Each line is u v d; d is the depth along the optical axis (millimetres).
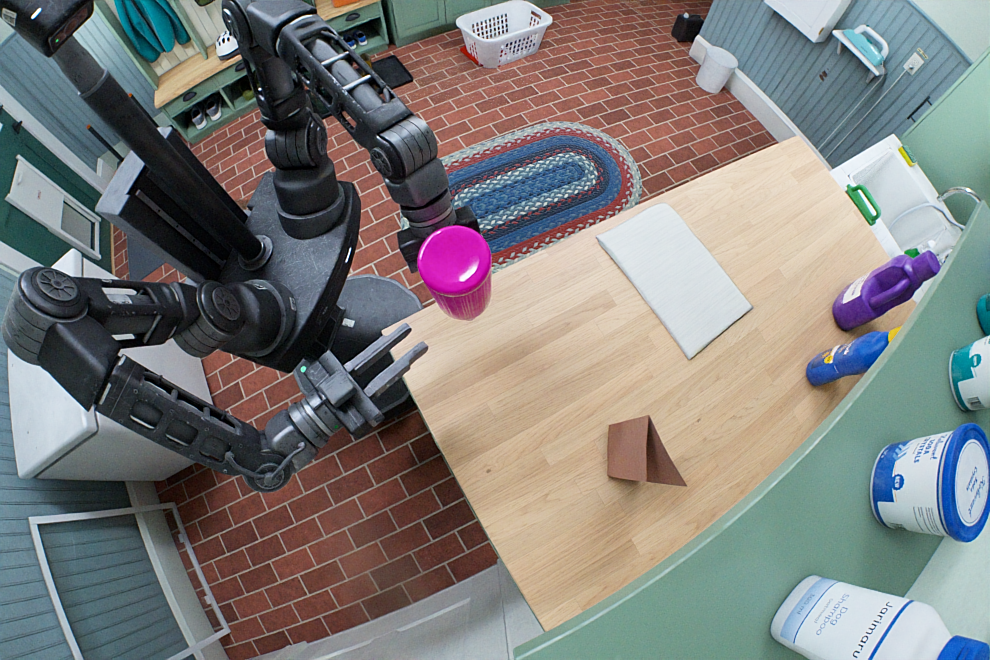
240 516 1558
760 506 299
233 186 2079
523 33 2104
